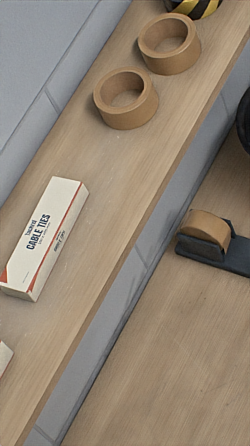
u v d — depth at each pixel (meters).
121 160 1.507
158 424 1.908
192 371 1.949
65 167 1.533
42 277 1.408
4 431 1.306
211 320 2.000
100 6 1.619
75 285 1.403
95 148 1.537
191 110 1.521
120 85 1.572
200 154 2.157
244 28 1.584
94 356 1.976
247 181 2.166
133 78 1.555
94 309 1.383
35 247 1.419
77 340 1.364
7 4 1.398
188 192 2.158
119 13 1.679
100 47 1.656
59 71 1.566
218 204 2.155
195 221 1.985
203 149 2.163
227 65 1.551
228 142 2.243
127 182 1.479
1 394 1.339
